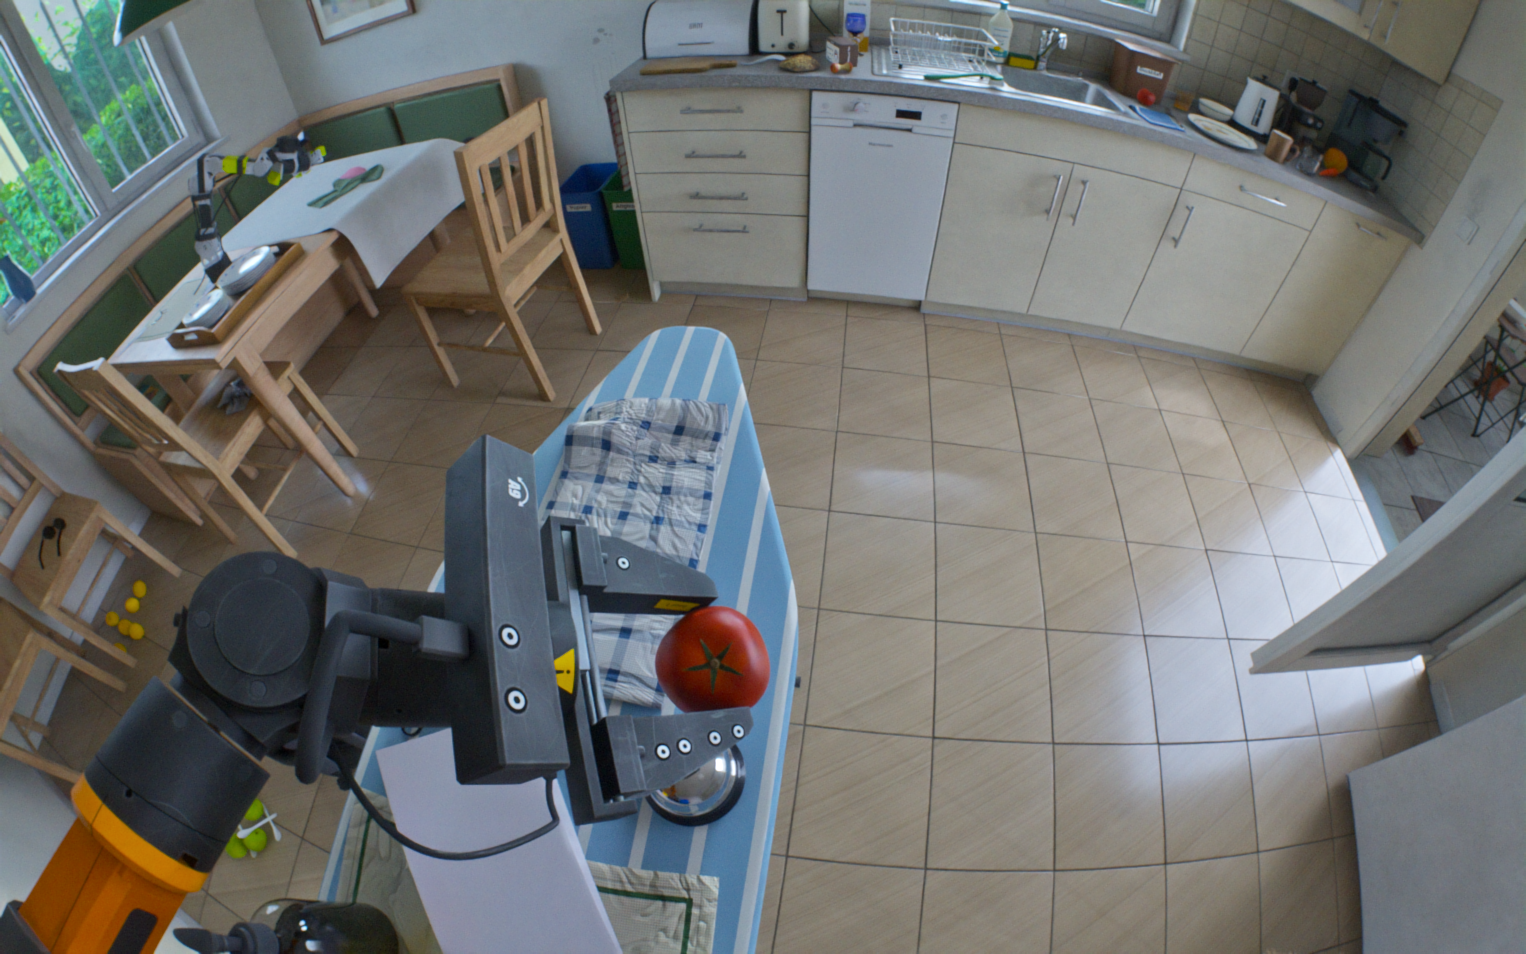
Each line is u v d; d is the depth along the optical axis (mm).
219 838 123
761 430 1815
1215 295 1730
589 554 278
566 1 1711
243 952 199
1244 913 886
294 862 1013
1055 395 1892
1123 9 1480
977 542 1552
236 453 1299
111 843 87
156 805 104
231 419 1323
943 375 1952
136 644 1332
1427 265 1183
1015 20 1573
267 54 1734
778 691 464
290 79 1896
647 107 1594
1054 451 1740
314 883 990
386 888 353
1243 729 1165
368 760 419
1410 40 842
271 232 1445
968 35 1659
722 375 689
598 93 2036
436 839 344
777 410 1865
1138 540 1531
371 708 179
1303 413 1848
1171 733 1189
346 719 164
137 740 109
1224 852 989
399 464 1782
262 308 1157
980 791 1160
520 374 2021
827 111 1527
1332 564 1429
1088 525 1571
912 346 2046
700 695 292
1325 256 1445
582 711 233
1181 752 1156
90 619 1360
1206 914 908
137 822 97
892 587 1481
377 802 397
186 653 137
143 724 114
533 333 2165
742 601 514
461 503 198
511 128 1314
